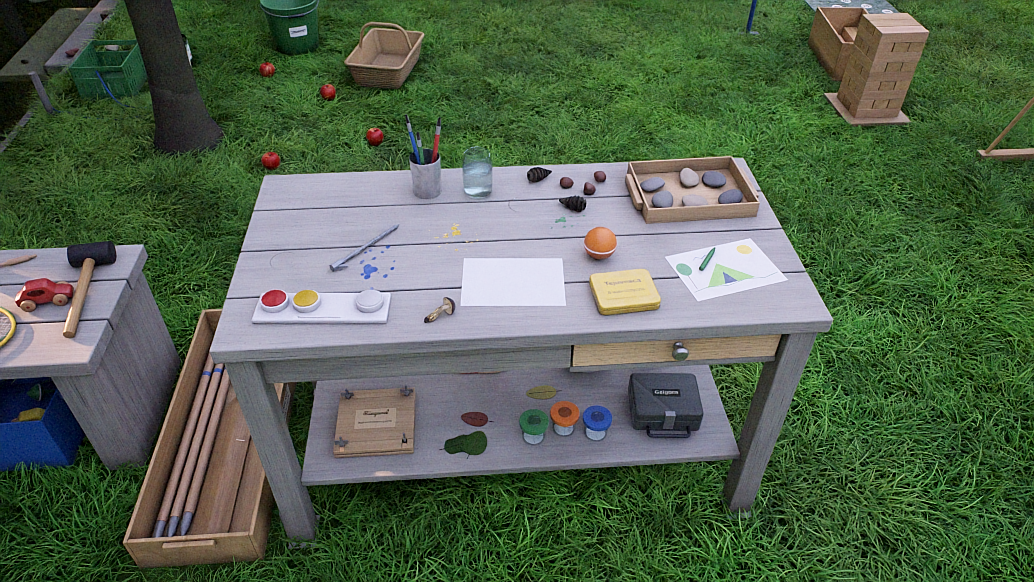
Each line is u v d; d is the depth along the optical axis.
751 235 1.680
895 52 3.290
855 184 3.087
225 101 3.560
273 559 1.844
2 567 1.834
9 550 1.858
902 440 2.110
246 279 1.557
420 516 1.909
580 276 1.571
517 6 4.367
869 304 2.565
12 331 1.796
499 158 3.162
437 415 1.926
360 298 1.474
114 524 1.916
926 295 2.585
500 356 1.531
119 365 1.943
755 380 2.283
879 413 2.183
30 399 2.234
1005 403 2.225
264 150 3.266
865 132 3.406
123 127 3.392
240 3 4.478
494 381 2.013
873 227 2.864
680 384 1.921
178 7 4.404
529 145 3.278
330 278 1.561
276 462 1.673
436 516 1.911
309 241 1.652
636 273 1.544
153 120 3.459
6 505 1.975
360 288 1.538
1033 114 3.513
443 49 3.992
